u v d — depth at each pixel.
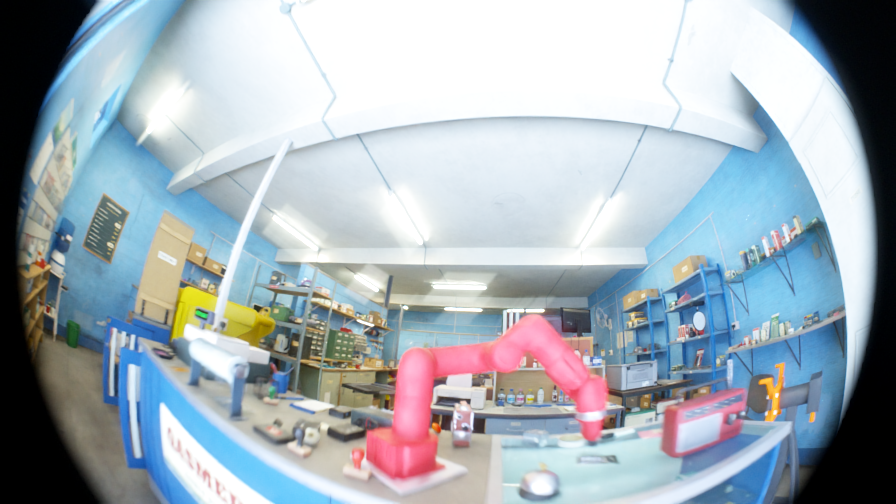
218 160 1.811
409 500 0.299
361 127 1.589
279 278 2.646
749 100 0.797
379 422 0.648
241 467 0.346
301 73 1.384
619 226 2.908
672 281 2.559
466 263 3.835
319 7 0.943
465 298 6.818
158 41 0.623
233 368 0.473
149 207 1.927
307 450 0.387
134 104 1.023
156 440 0.374
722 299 1.572
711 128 1.030
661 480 0.459
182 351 0.668
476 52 1.276
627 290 3.921
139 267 1.784
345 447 0.492
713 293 1.577
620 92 1.126
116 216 1.362
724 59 0.681
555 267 3.652
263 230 3.949
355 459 0.363
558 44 1.128
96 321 0.938
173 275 1.369
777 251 0.812
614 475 0.537
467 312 8.972
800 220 0.513
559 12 0.932
